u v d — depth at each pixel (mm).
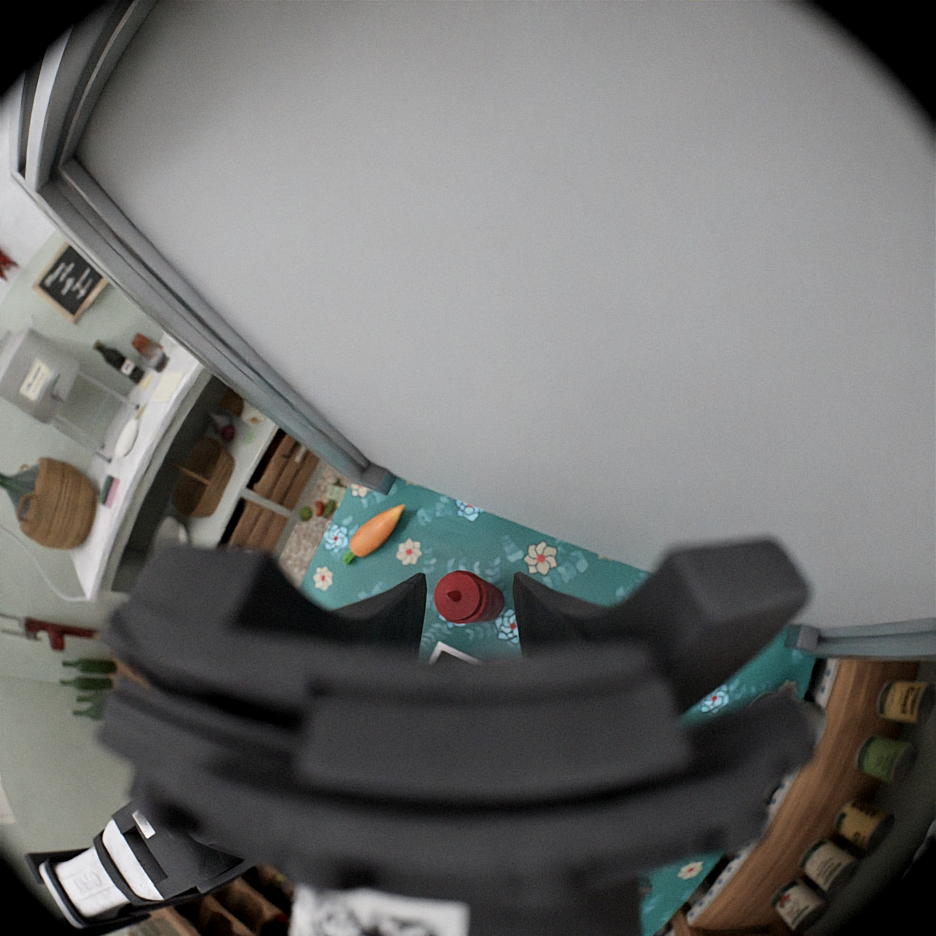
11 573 589
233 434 1277
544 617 90
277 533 1452
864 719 246
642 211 74
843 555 156
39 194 67
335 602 541
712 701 359
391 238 124
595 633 57
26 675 594
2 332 420
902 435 67
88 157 79
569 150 66
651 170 61
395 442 408
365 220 118
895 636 168
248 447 1258
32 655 646
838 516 131
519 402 208
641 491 240
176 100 58
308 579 567
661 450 181
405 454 439
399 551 549
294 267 164
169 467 1254
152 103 56
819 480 121
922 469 66
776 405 106
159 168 98
